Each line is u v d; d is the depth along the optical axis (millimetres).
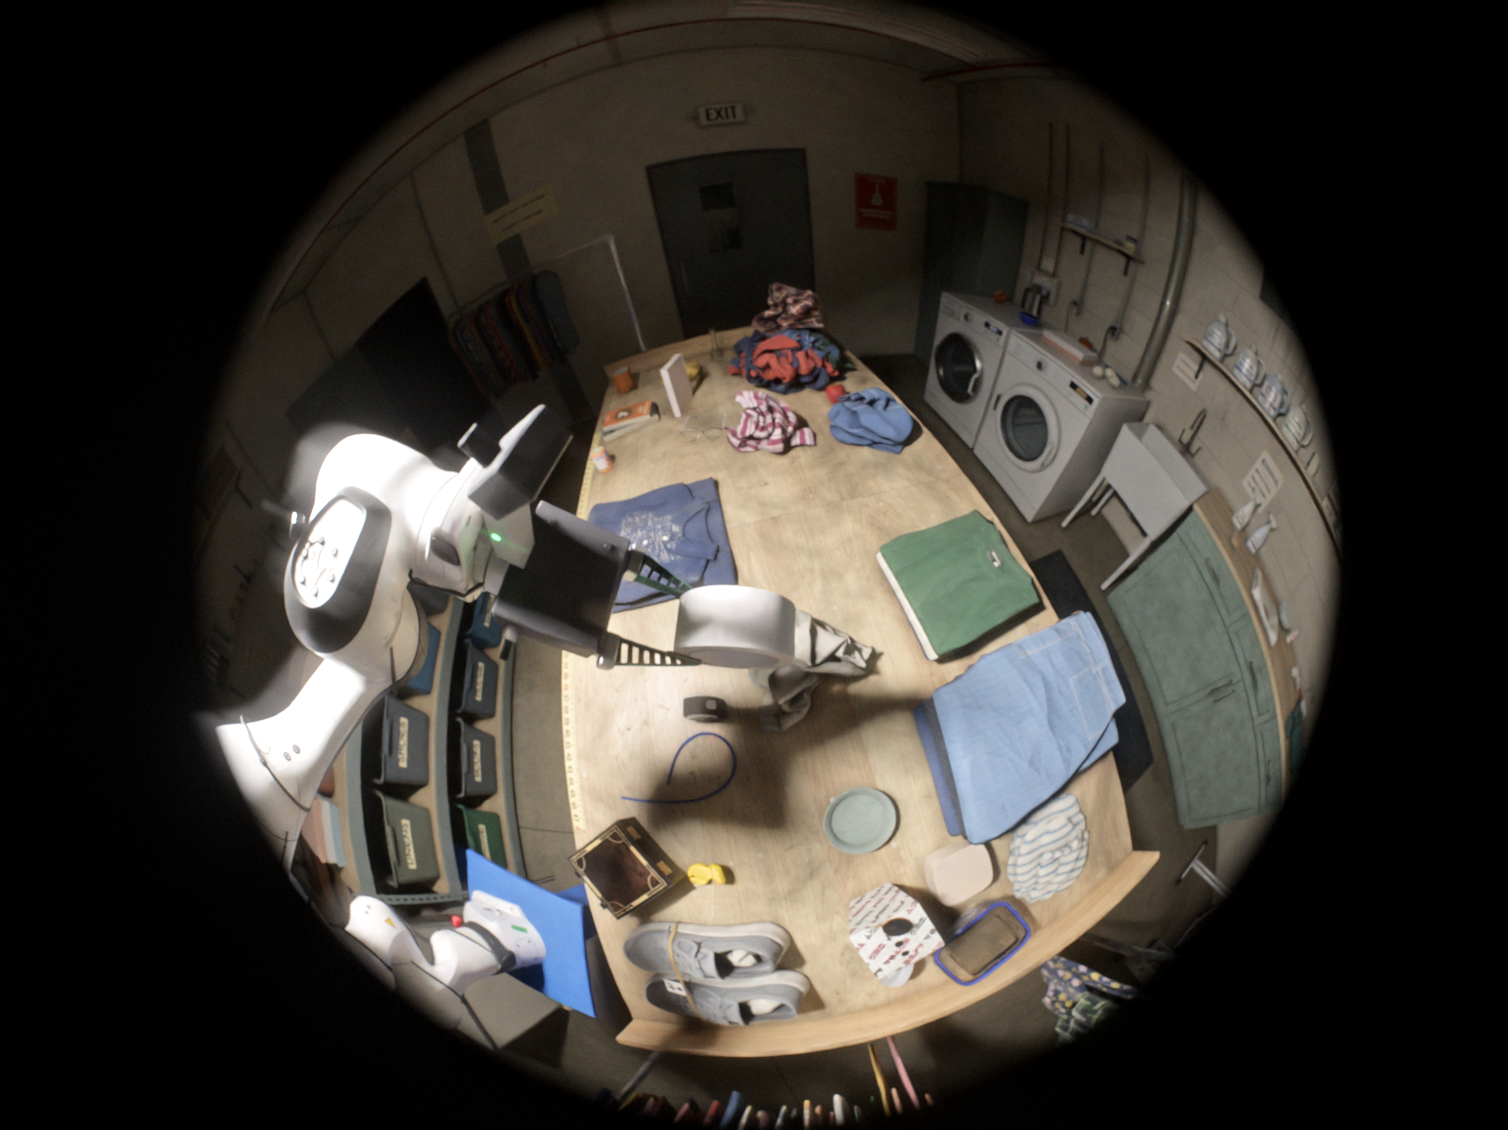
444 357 4308
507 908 292
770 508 835
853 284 2411
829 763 508
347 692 116
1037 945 173
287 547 761
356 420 1361
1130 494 1099
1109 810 315
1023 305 1678
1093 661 384
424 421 4811
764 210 1760
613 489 944
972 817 311
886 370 2886
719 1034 156
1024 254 1446
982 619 541
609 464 988
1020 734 356
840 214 1845
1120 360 1151
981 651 580
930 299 2348
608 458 978
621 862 368
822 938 316
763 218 1818
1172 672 832
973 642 593
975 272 1689
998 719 376
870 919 265
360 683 130
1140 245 507
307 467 962
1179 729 699
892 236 2022
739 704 583
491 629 1478
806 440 940
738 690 598
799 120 1090
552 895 342
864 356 3067
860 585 694
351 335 1022
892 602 665
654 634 676
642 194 1454
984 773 338
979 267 1624
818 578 714
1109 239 652
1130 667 1134
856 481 861
